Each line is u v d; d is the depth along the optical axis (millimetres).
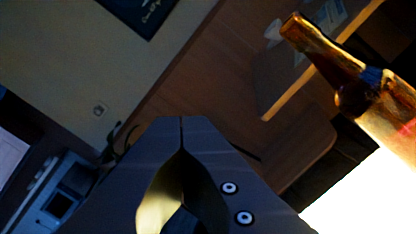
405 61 2025
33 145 4192
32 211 4802
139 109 2241
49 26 2090
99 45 2116
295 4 1948
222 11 1987
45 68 2194
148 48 2104
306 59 1094
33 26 2096
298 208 2050
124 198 100
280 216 96
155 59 2127
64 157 4435
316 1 1425
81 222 93
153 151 119
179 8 2003
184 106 2226
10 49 2161
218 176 109
